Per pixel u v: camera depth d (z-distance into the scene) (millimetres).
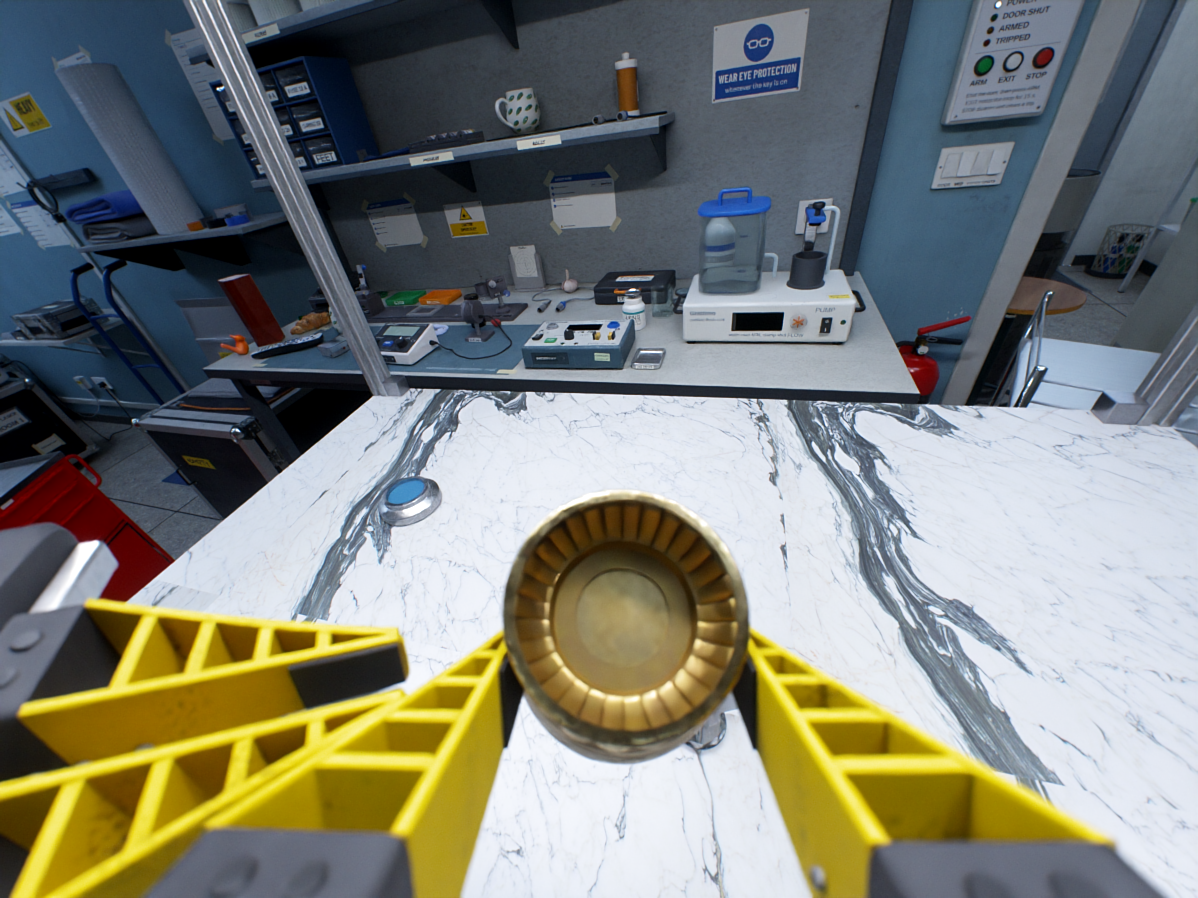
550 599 113
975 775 60
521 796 380
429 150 1220
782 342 997
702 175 1240
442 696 89
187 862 50
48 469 1391
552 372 1026
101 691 82
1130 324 1970
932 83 1021
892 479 614
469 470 757
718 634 103
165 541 2136
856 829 52
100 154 1837
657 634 112
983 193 1114
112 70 1432
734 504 616
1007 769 350
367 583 589
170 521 2258
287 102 1224
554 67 1185
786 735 75
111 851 74
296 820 63
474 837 76
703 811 355
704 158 1214
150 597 619
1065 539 505
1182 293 1720
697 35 1064
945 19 955
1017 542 510
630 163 1273
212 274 2078
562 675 103
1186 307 1694
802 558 533
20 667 83
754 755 381
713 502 625
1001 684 398
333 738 83
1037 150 1037
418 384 1130
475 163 1396
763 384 868
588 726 86
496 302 1493
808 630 462
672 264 1412
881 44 983
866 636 449
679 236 1355
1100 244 3220
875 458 652
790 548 546
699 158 1217
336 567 619
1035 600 454
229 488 1810
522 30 1155
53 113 1778
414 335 1184
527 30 1152
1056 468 591
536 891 330
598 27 1108
